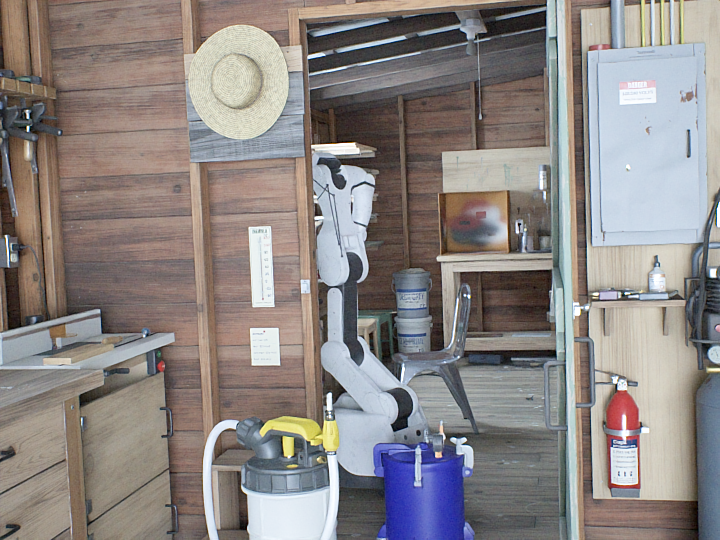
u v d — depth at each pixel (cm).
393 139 826.9
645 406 322.1
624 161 305.7
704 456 286.1
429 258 828.1
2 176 334.7
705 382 290.5
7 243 334.1
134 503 319.9
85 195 370.2
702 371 317.4
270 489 261.2
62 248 372.7
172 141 361.2
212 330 359.4
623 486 313.3
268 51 335.5
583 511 331.0
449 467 351.0
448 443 529.3
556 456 494.1
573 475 240.4
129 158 365.3
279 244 355.5
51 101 367.5
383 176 831.0
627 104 304.2
